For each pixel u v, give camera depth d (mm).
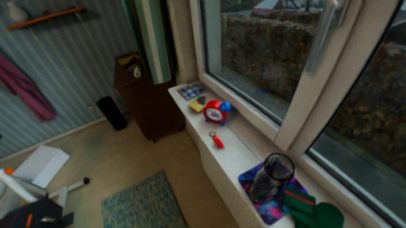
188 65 897
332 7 172
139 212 1045
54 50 1268
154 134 1500
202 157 979
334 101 283
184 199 1122
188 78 953
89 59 1506
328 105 299
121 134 1773
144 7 640
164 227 956
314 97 305
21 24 907
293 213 338
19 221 613
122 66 1341
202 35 721
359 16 189
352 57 223
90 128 1908
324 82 272
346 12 188
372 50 196
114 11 1378
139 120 1303
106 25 1413
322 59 258
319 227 299
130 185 1237
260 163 485
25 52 1129
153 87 1193
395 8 152
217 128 638
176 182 1245
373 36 183
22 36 1053
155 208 1068
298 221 321
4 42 990
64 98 1568
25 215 664
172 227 952
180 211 1040
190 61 887
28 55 1156
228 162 503
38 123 1528
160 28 733
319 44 212
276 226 331
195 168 1344
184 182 1240
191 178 1266
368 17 178
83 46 1403
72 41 1319
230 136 595
